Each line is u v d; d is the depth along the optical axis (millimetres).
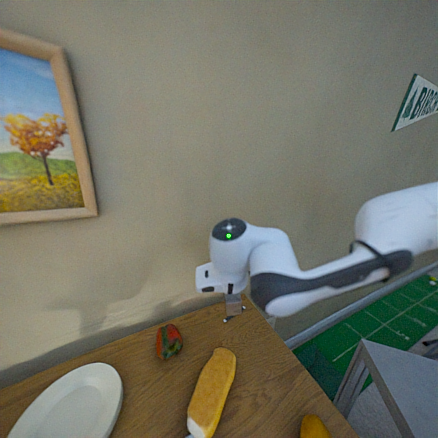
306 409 504
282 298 307
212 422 426
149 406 483
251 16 498
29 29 349
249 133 617
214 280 444
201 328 676
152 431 448
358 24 660
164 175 540
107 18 384
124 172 489
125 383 520
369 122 885
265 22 519
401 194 335
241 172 658
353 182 1012
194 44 461
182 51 455
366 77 769
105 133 442
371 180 1089
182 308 765
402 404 587
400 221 309
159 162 520
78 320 579
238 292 482
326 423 486
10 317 495
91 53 389
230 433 453
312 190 877
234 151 616
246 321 716
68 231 480
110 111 432
